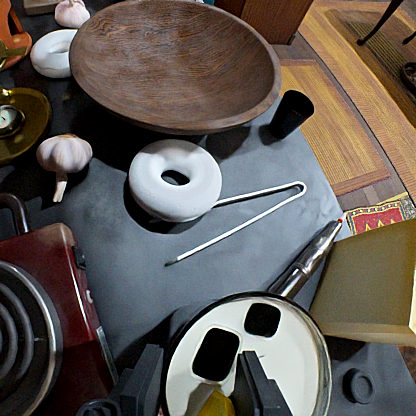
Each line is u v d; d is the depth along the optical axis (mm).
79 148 216
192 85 305
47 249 179
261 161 291
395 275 154
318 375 102
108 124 283
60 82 299
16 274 155
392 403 211
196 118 267
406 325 128
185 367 99
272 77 254
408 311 132
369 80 1859
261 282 242
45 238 182
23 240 179
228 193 271
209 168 234
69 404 144
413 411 211
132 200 255
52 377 138
